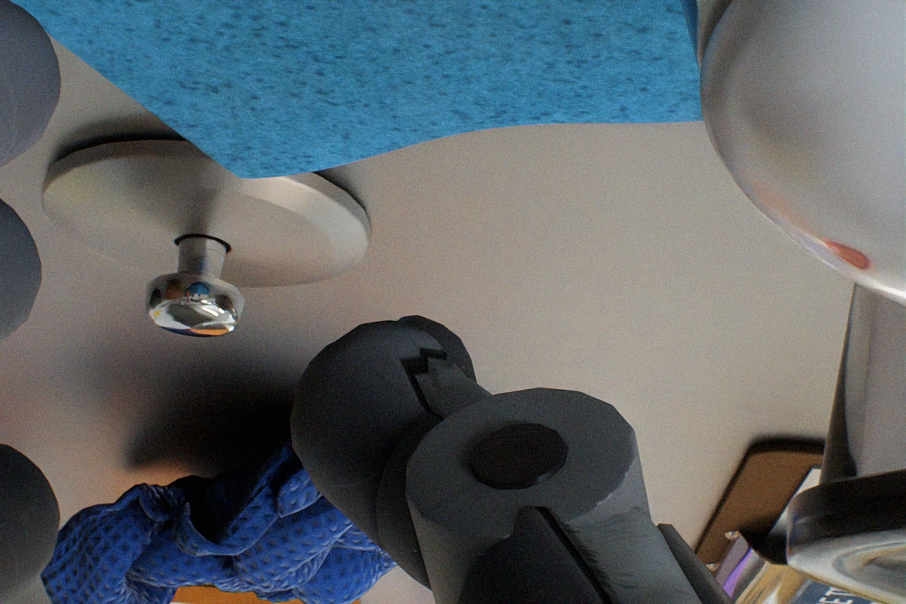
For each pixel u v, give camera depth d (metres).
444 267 0.418
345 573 0.594
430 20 0.259
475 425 0.151
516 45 0.264
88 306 0.464
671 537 0.147
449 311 0.443
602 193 0.373
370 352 0.164
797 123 0.140
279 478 0.526
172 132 0.366
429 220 0.394
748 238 0.387
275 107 0.289
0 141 0.148
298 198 0.375
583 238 0.395
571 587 0.132
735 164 0.153
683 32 0.256
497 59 0.268
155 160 0.366
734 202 0.371
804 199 0.147
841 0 0.131
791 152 0.143
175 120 0.297
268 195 0.373
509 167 0.366
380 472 0.155
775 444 0.513
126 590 0.563
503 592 0.136
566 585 0.133
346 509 0.162
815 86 0.136
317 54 0.272
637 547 0.139
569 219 0.387
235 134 0.299
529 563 0.136
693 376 0.470
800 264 0.397
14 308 0.165
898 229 0.141
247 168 0.311
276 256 0.399
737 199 0.370
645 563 0.137
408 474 0.147
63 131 0.370
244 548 0.526
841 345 0.440
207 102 0.289
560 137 0.352
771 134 0.143
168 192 0.374
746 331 0.437
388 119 0.289
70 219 0.393
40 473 0.171
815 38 0.134
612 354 0.461
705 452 0.529
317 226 0.384
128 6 0.264
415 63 0.271
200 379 0.510
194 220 0.384
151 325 0.473
